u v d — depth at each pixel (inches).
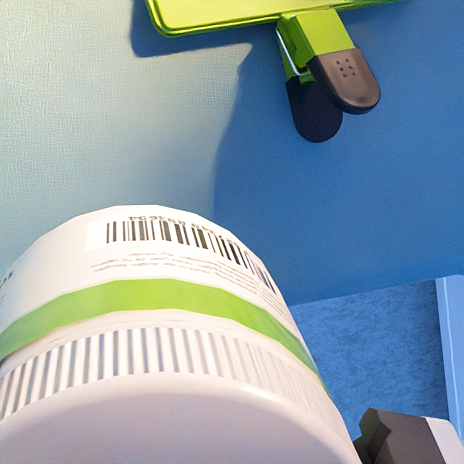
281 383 4.03
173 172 13.31
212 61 13.51
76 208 12.59
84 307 4.48
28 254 5.93
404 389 46.61
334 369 44.27
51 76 12.29
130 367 3.77
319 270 14.75
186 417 3.75
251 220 14.03
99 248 5.33
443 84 15.81
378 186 15.24
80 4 12.43
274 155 14.17
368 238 15.21
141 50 12.92
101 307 4.42
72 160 12.52
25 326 4.57
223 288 4.91
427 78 15.62
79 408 3.63
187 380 3.72
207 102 13.51
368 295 45.03
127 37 12.80
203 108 13.48
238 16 13.16
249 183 13.97
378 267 15.39
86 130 12.59
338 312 44.16
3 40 11.93
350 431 45.02
